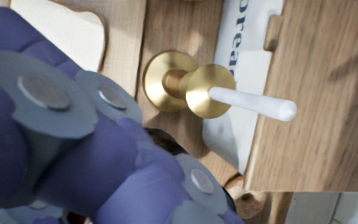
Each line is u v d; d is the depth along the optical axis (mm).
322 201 459
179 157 68
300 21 244
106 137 50
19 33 56
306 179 306
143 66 374
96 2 320
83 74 61
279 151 284
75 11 306
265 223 526
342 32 259
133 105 69
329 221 444
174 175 59
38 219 78
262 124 269
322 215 458
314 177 309
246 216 472
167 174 56
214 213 59
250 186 289
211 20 378
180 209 51
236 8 333
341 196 424
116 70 350
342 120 293
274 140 278
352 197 406
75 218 326
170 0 356
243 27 313
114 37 337
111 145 50
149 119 400
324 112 283
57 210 85
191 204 55
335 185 321
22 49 56
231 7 346
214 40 388
